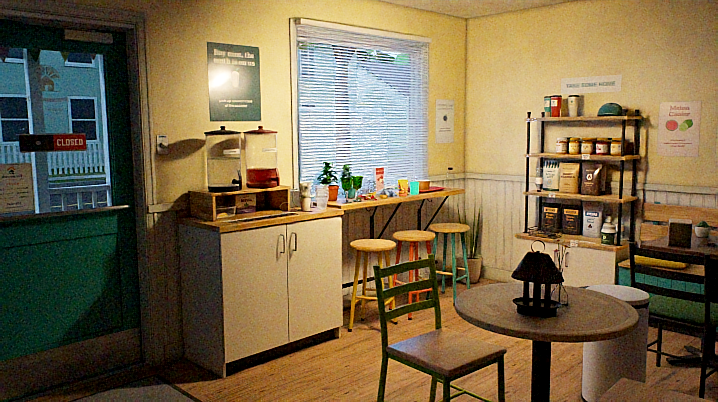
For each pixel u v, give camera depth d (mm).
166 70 3626
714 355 3653
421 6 5078
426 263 3011
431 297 5146
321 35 4496
